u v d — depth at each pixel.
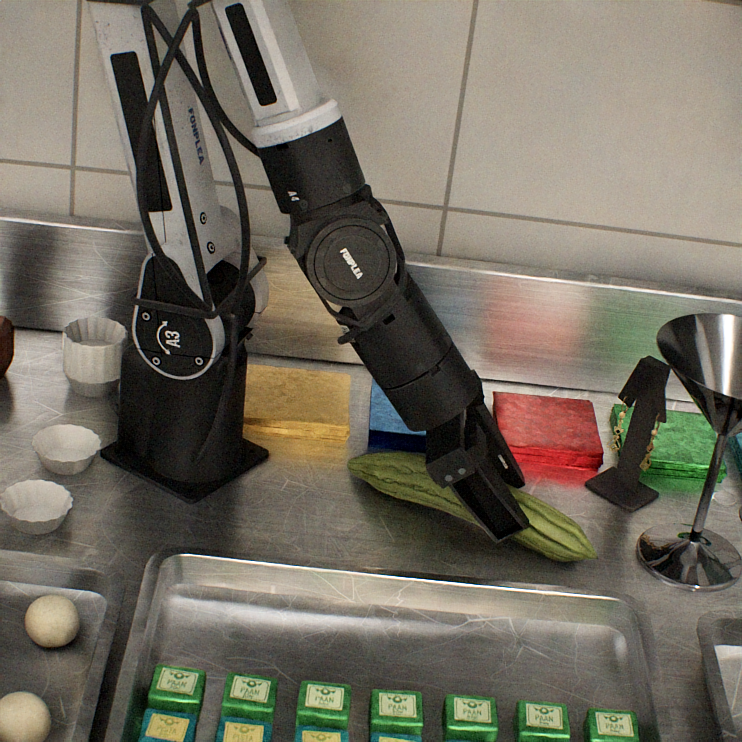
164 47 0.930
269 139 0.909
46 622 0.858
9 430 1.081
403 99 1.136
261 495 1.049
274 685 0.845
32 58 1.123
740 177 1.162
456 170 1.164
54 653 0.869
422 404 0.972
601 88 1.128
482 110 1.139
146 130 0.850
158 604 0.905
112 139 1.156
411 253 1.194
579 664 0.919
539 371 1.227
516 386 1.230
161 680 0.834
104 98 1.139
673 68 1.118
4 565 0.911
